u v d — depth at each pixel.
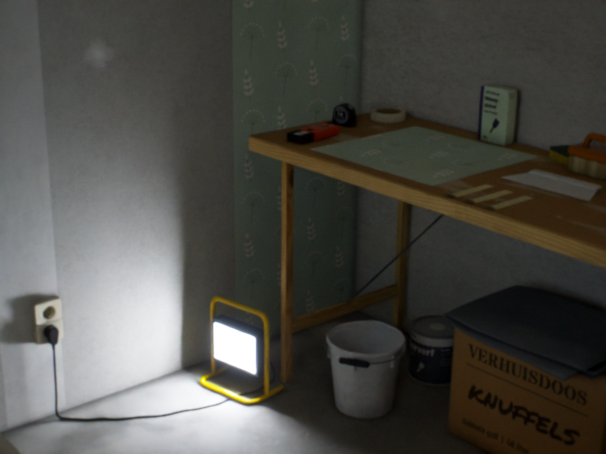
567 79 2.778
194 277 3.145
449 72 3.099
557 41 2.778
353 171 2.654
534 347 2.489
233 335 3.026
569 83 2.776
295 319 3.093
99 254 2.894
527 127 2.915
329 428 2.872
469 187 2.500
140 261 2.994
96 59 2.730
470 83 3.044
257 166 3.198
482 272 3.160
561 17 2.753
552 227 2.220
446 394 3.070
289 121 3.238
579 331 2.575
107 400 3.009
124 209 2.911
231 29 2.999
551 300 2.741
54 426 2.863
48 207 2.748
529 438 2.641
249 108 3.118
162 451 2.746
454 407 2.819
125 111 2.831
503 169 2.659
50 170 2.724
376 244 3.511
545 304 2.718
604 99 2.701
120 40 2.764
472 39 3.004
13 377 2.810
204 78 2.979
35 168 2.693
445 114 3.146
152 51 2.840
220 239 3.175
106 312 2.961
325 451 2.757
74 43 2.676
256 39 3.068
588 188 2.484
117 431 2.842
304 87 3.244
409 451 2.762
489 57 2.969
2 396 2.803
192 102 2.973
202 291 3.180
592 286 2.852
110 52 2.753
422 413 2.960
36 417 2.893
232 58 3.027
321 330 3.492
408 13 3.180
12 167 2.649
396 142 2.911
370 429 2.870
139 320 3.047
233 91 3.061
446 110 3.139
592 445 2.495
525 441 2.653
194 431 2.847
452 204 2.407
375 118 3.163
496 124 2.897
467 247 3.187
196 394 3.050
